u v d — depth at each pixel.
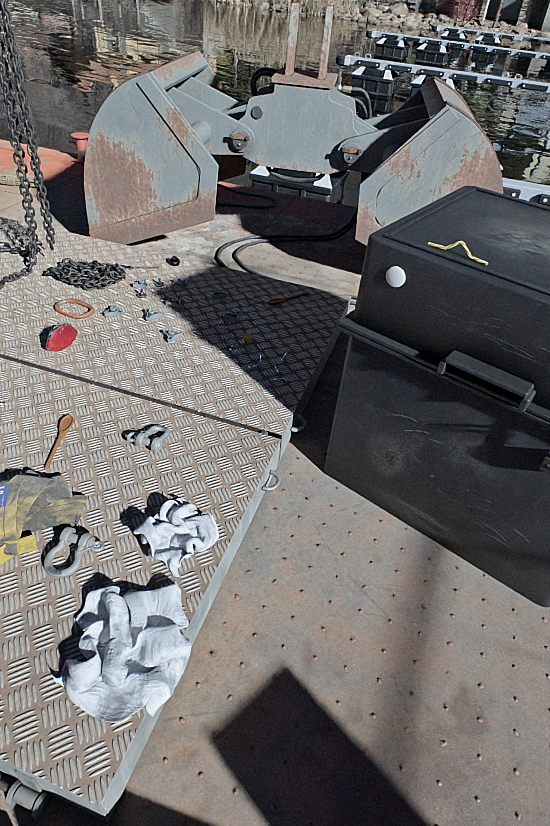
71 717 1.019
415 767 1.112
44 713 1.021
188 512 1.377
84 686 1.027
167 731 1.129
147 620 1.168
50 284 2.287
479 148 2.242
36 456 1.525
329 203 3.702
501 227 1.332
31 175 3.692
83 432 1.613
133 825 1.004
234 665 1.244
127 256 2.548
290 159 2.624
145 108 2.345
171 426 1.662
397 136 2.457
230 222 3.306
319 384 2.100
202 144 2.404
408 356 1.278
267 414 1.740
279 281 2.466
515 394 1.174
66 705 1.035
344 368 1.465
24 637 1.129
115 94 2.328
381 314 1.296
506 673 1.277
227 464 1.556
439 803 1.067
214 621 1.323
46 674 1.076
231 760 1.097
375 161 2.539
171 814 1.021
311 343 2.084
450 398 1.285
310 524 1.573
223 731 1.137
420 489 1.491
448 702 1.216
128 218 2.684
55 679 1.049
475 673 1.271
